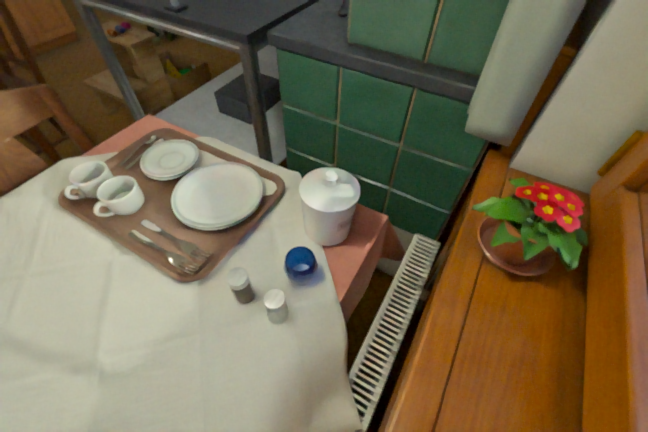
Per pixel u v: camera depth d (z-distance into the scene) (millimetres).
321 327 571
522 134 599
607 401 293
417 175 994
